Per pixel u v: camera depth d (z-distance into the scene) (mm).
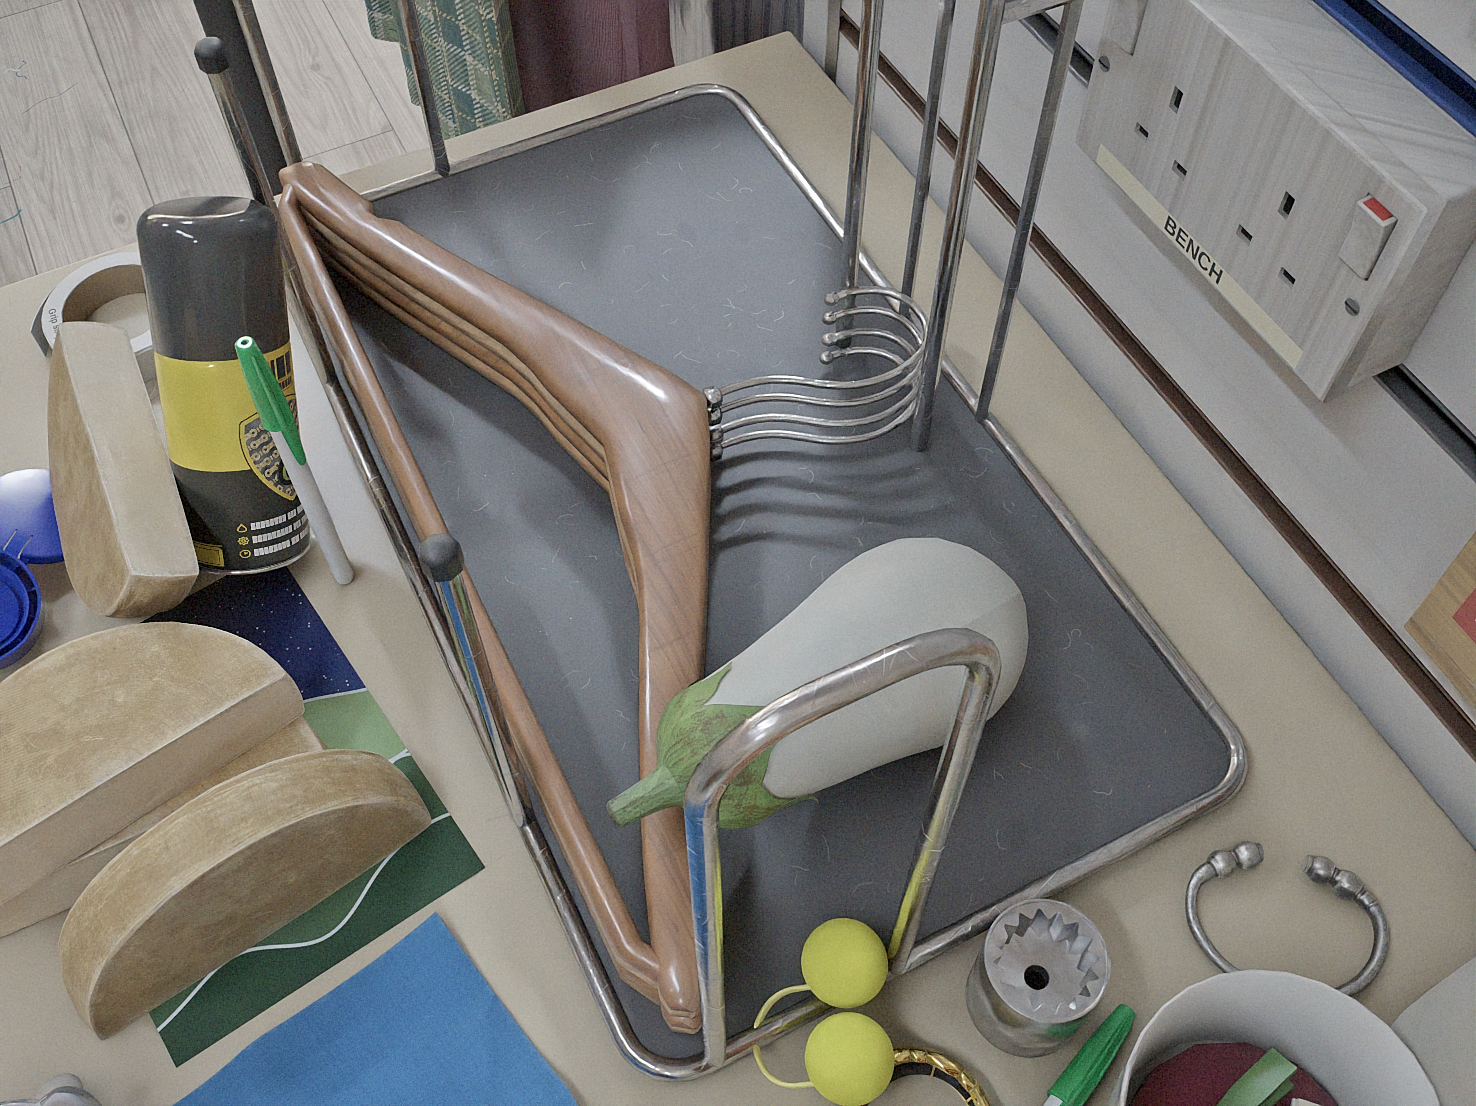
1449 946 504
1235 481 587
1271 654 573
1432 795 545
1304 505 551
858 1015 459
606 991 482
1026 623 512
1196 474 611
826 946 465
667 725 453
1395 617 526
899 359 635
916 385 609
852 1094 446
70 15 2285
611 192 709
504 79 862
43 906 504
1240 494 587
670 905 459
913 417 604
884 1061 449
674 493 546
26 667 512
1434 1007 435
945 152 704
